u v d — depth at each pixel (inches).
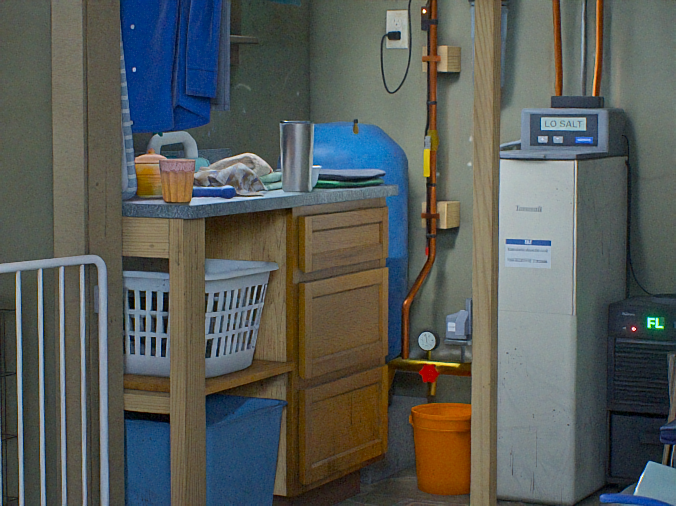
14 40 149.91
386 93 210.35
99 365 148.89
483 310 132.33
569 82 199.79
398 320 200.88
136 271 159.59
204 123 157.46
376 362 187.50
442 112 207.23
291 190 170.83
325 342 175.54
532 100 201.99
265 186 173.35
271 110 206.77
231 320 161.65
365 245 182.54
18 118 150.35
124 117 155.61
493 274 132.19
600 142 191.08
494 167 131.49
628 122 197.00
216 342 160.07
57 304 149.26
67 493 150.33
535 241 184.27
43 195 149.77
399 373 212.45
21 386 141.02
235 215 172.52
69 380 149.30
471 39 204.84
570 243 182.54
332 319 176.70
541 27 200.81
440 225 204.04
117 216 151.38
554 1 195.06
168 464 159.17
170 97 157.36
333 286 175.97
